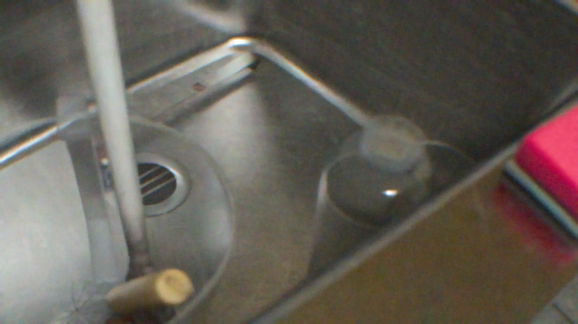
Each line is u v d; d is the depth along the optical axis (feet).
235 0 2.457
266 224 2.242
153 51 2.451
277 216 2.256
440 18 1.849
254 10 2.508
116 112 1.361
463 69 1.921
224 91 2.535
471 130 2.074
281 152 2.386
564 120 1.082
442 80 2.030
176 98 2.440
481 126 2.023
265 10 2.490
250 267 2.166
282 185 2.316
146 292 1.213
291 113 2.477
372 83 2.324
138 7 2.208
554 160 1.040
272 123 2.453
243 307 2.101
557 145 1.051
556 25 1.517
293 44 2.533
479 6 1.692
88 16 1.205
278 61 2.610
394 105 2.308
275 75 2.577
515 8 1.592
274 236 2.219
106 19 1.218
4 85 2.133
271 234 2.223
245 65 2.515
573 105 1.252
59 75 2.257
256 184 2.319
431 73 2.049
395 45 2.094
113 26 1.243
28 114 2.319
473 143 2.105
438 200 1.129
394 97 2.279
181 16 2.377
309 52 2.490
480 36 1.771
